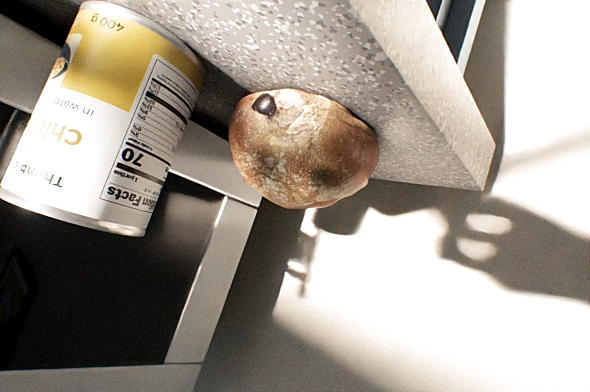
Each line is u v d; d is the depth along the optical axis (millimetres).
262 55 171
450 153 210
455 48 291
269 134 194
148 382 295
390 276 317
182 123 202
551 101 275
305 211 410
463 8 298
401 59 147
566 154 257
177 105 191
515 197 270
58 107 164
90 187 165
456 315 271
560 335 228
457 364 261
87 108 164
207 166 302
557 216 249
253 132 198
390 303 309
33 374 233
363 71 155
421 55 159
